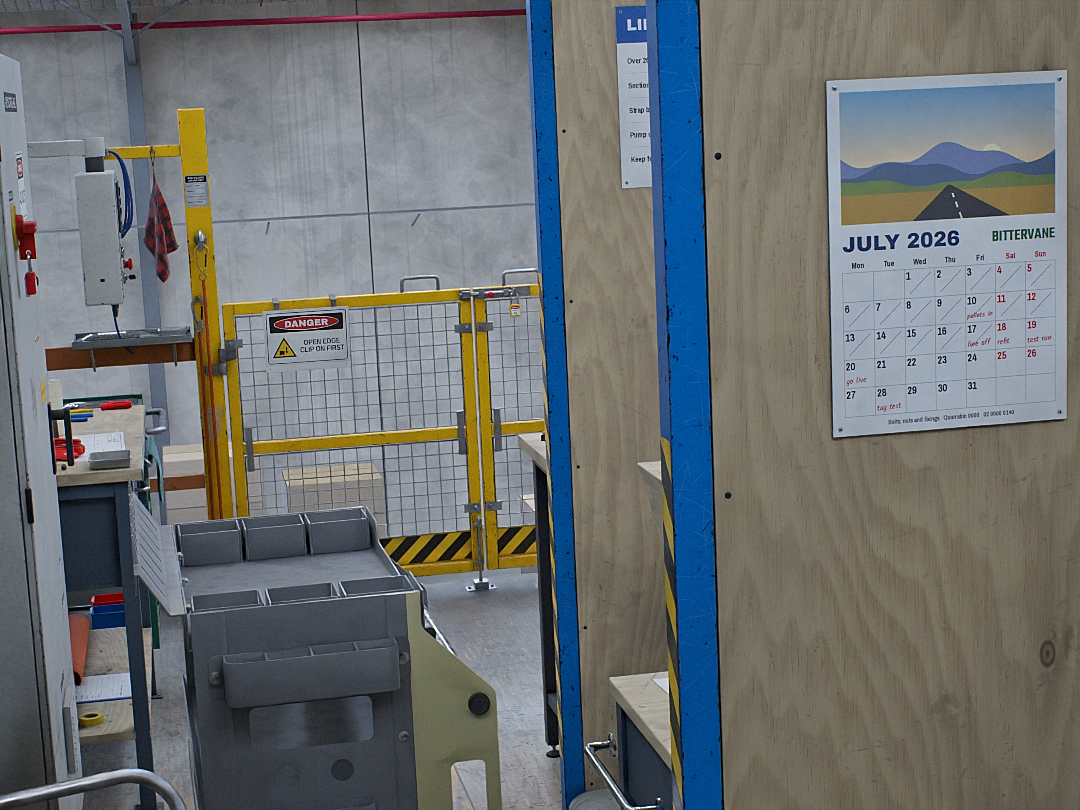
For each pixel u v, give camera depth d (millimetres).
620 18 4381
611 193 4443
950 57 2209
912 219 2226
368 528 3374
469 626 6404
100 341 6354
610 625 4605
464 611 6597
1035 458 2308
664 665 4648
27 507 3758
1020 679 2349
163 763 5183
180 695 5786
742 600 2260
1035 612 2339
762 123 2176
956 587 2313
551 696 5029
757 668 2277
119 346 6369
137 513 3225
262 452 6685
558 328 4466
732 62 2158
